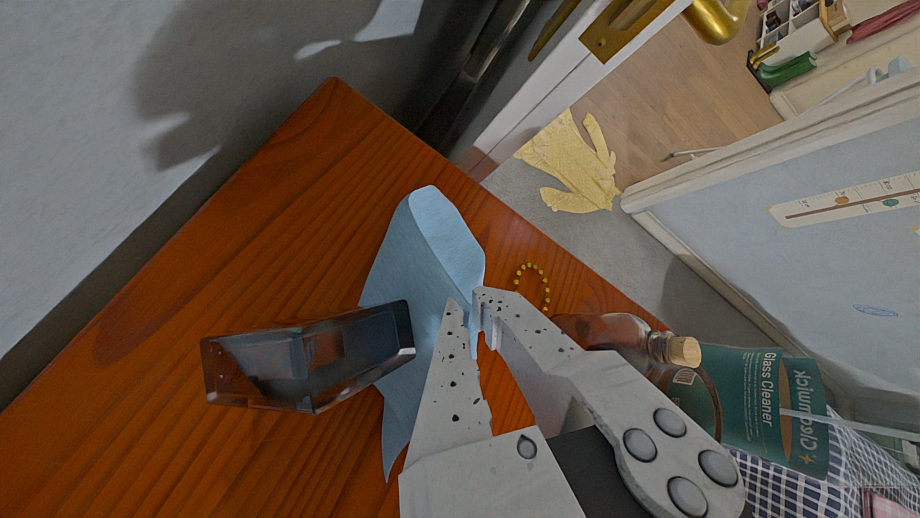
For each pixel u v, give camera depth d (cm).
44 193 10.9
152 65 11.6
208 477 14.2
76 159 11.2
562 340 9.8
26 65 8.5
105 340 13.5
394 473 17.6
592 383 7.4
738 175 122.3
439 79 93.6
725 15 17.9
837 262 138.5
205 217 15.9
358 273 18.6
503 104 24.2
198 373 14.7
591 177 159.4
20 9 7.7
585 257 148.5
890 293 140.2
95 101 10.6
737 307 197.6
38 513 11.9
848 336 177.3
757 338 203.8
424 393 8.4
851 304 155.9
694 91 226.9
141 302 14.3
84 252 13.9
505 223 24.0
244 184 16.9
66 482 12.4
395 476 17.6
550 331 10.1
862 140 96.7
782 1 302.9
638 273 163.3
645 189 155.2
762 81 283.9
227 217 16.3
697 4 17.7
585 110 168.2
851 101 94.8
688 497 5.4
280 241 17.1
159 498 13.4
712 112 233.4
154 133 13.5
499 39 118.3
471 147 28.8
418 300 13.2
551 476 6.1
